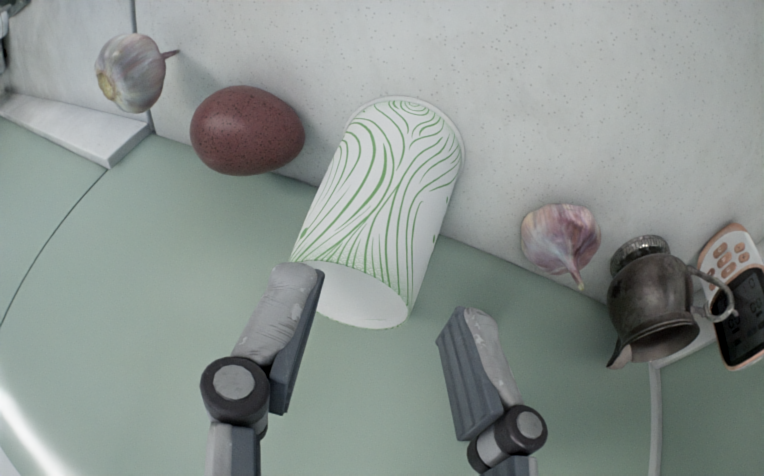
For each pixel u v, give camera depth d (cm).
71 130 17.6
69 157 17.2
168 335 13.5
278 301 6.0
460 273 21.4
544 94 12.6
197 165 20.9
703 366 14.7
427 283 20.2
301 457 12.1
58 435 6.8
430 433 14.4
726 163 9.2
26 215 12.5
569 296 23.2
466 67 12.9
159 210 17.7
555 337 20.3
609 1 7.2
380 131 13.5
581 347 20.3
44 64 14.1
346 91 15.8
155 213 17.4
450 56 12.7
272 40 13.7
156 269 15.3
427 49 12.7
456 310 7.9
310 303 6.3
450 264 21.7
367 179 11.6
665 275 13.2
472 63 12.6
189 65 15.6
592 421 16.4
